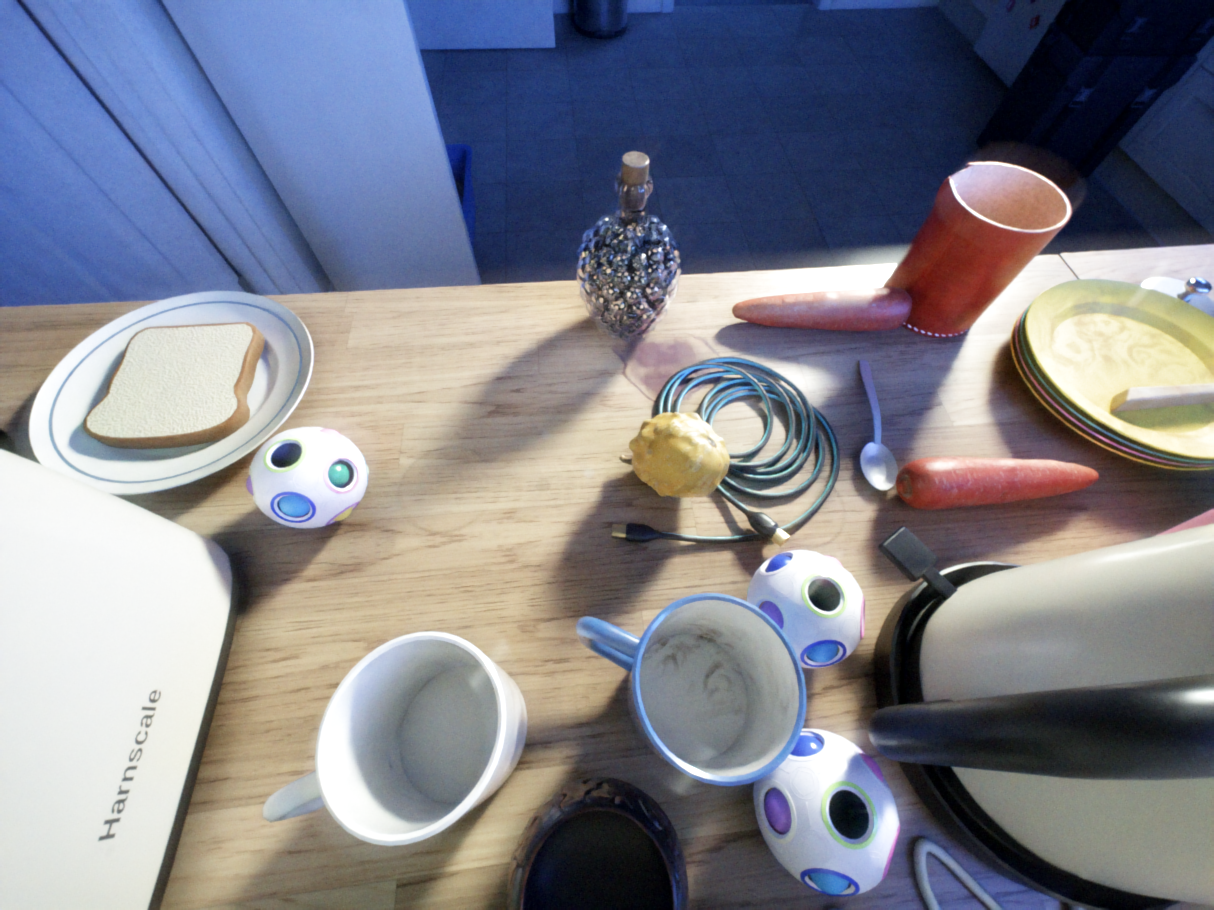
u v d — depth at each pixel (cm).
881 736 23.0
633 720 28.7
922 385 44.7
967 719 18.2
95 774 22.9
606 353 45.5
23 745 20.3
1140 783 19.0
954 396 44.2
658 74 252.7
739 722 30.6
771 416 41.9
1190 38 164.1
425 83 113.7
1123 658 19.4
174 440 37.6
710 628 30.6
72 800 21.9
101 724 23.4
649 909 25.9
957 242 40.4
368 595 34.4
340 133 120.7
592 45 265.7
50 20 88.7
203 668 29.5
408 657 26.2
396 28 104.6
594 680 32.1
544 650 33.0
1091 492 39.8
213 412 38.6
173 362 40.7
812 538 37.3
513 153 216.1
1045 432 42.5
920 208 204.8
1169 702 13.9
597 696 31.7
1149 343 44.8
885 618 34.6
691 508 38.2
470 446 40.4
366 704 25.4
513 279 178.5
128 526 26.4
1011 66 243.6
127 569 25.5
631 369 44.7
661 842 23.6
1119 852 21.2
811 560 30.1
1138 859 20.7
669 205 201.6
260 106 114.3
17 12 85.6
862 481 39.8
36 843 20.5
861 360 45.7
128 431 37.6
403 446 40.2
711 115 235.3
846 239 194.1
